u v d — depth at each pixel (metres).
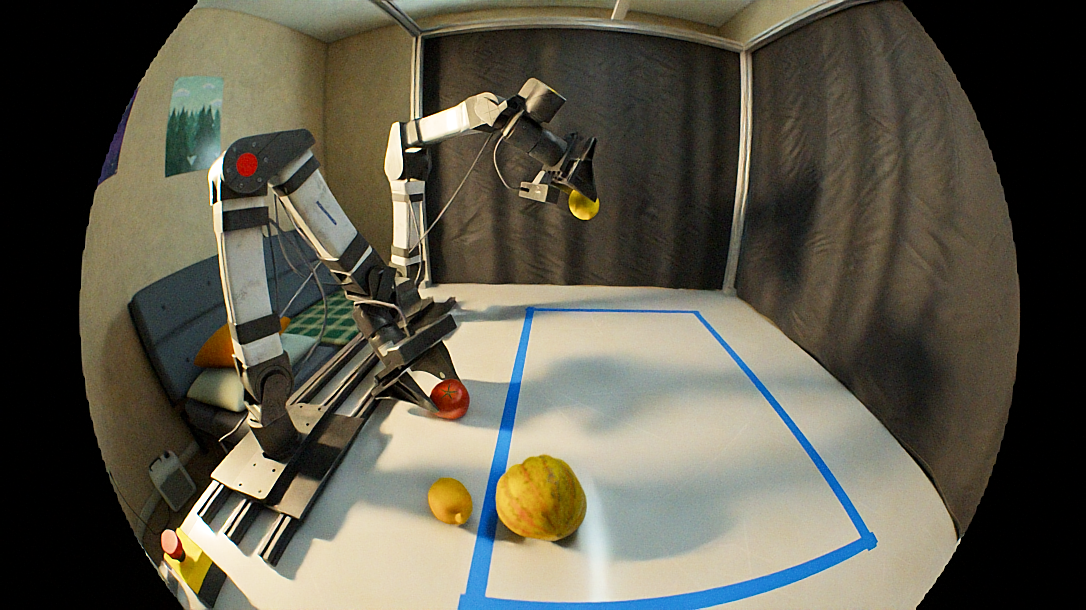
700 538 0.302
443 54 0.859
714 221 1.048
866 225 0.481
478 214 1.065
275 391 0.318
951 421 0.244
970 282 0.219
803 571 0.228
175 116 0.690
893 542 0.200
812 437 0.427
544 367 0.656
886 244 0.434
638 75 0.878
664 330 0.820
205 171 1.049
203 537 0.198
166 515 0.561
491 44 0.846
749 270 1.001
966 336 0.231
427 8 1.618
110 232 0.432
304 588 0.209
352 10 1.388
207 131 0.974
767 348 0.721
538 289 1.108
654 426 0.491
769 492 0.346
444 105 0.932
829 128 0.538
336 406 0.494
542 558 0.293
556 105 0.485
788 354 0.689
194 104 0.797
